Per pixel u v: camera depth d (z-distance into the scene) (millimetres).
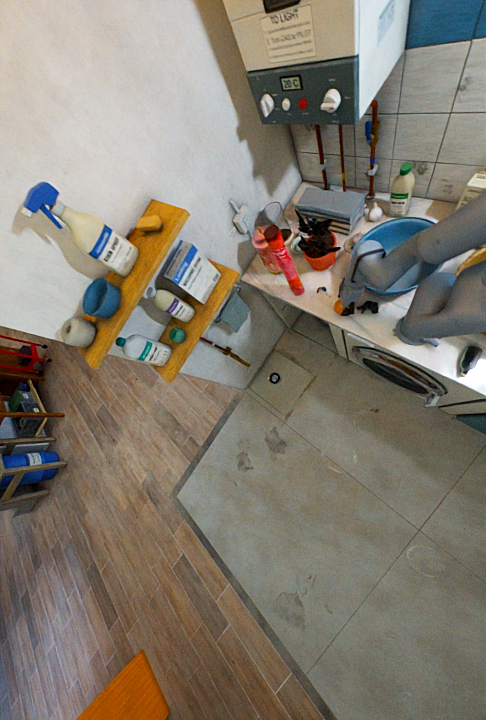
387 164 906
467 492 1326
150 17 568
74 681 2260
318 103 643
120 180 688
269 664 1577
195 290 934
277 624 1605
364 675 1357
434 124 719
